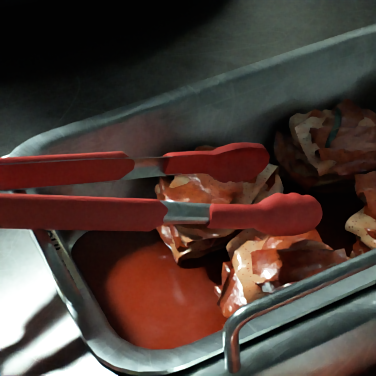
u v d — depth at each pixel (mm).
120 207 342
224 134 488
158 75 490
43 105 474
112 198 341
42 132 452
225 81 472
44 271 365
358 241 431
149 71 495
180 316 416
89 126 447
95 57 514
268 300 295
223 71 488
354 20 525
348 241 449
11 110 473
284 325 330
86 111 466
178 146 477
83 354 326
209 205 365
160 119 462
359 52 504
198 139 481
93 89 484
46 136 442
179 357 316
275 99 493
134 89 480
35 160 353
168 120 465
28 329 339
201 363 319
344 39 499
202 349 318
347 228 426
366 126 467
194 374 310
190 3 562
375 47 508
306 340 318
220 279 434
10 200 321
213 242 443
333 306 336
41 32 546
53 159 358
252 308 293
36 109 471
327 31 516
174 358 316
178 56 506
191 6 558
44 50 526
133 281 438
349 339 326
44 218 330
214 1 562
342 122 475
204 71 490
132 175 391
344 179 464
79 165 366
